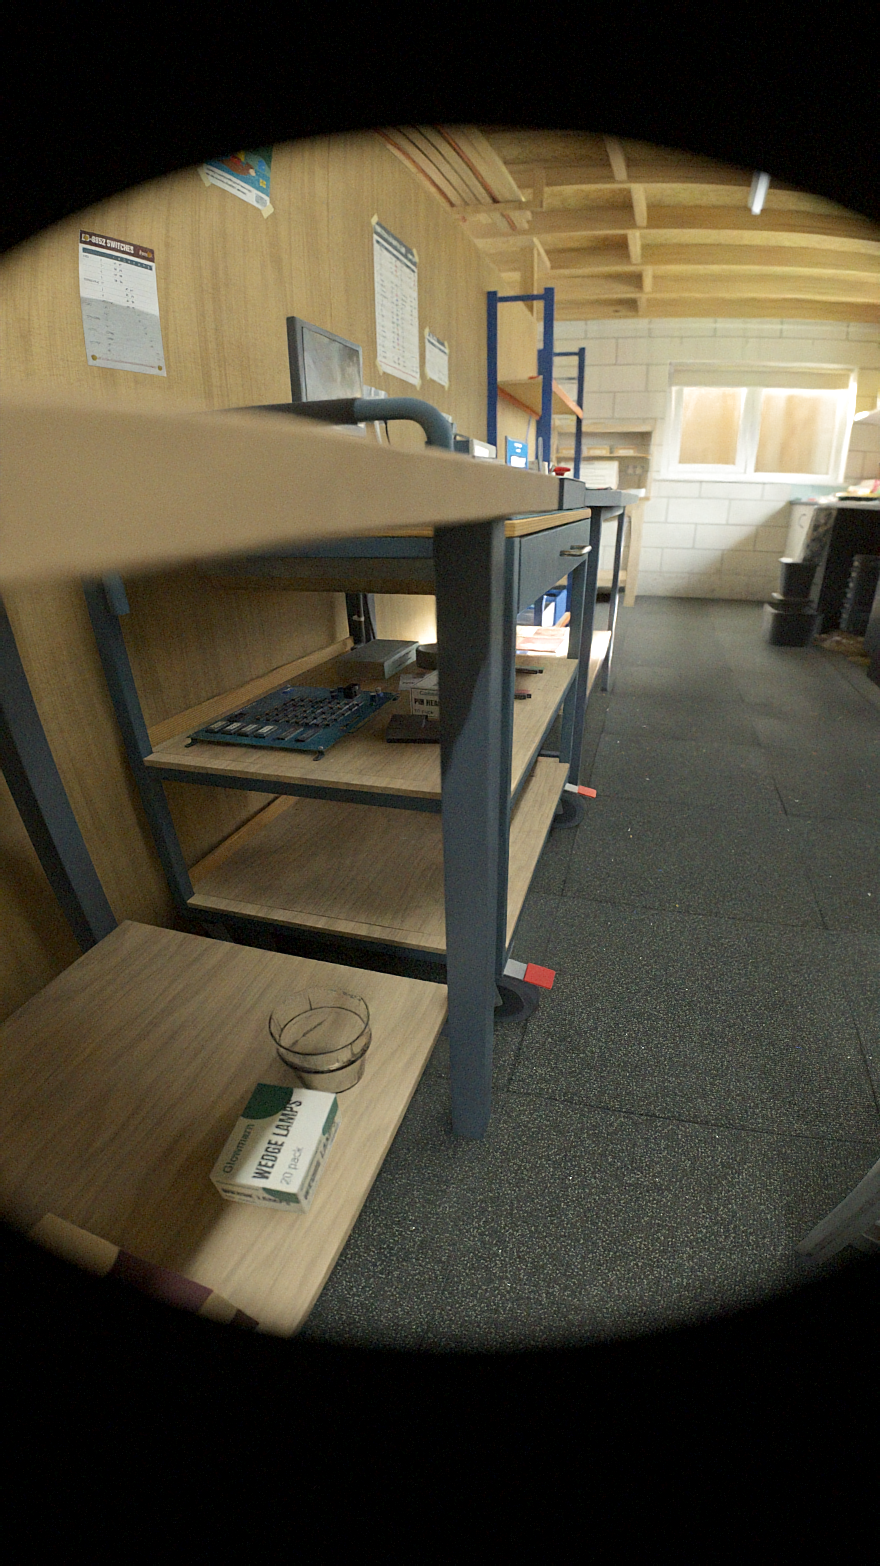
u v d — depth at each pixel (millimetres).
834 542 3449
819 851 1425
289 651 1281
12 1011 728
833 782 1773
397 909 960
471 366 2151
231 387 976
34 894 756
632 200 2295
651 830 1529
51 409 70
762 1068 863
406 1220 661
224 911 961
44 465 72
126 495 85
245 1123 484
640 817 1592
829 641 3369
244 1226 434
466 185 2049
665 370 4331
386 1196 691
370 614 1480
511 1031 948
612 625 2476
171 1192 458
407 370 1631
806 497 4174
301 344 924
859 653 3200
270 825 1208
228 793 1143
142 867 947
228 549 110
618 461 4680
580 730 1563
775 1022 947
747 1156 728
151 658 913
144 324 772
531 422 3238
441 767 507
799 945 1120
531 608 3364
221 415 102
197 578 985
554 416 4680
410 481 185
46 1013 644
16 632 692
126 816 904
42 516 73
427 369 1764
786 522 4574
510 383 2358
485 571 423
